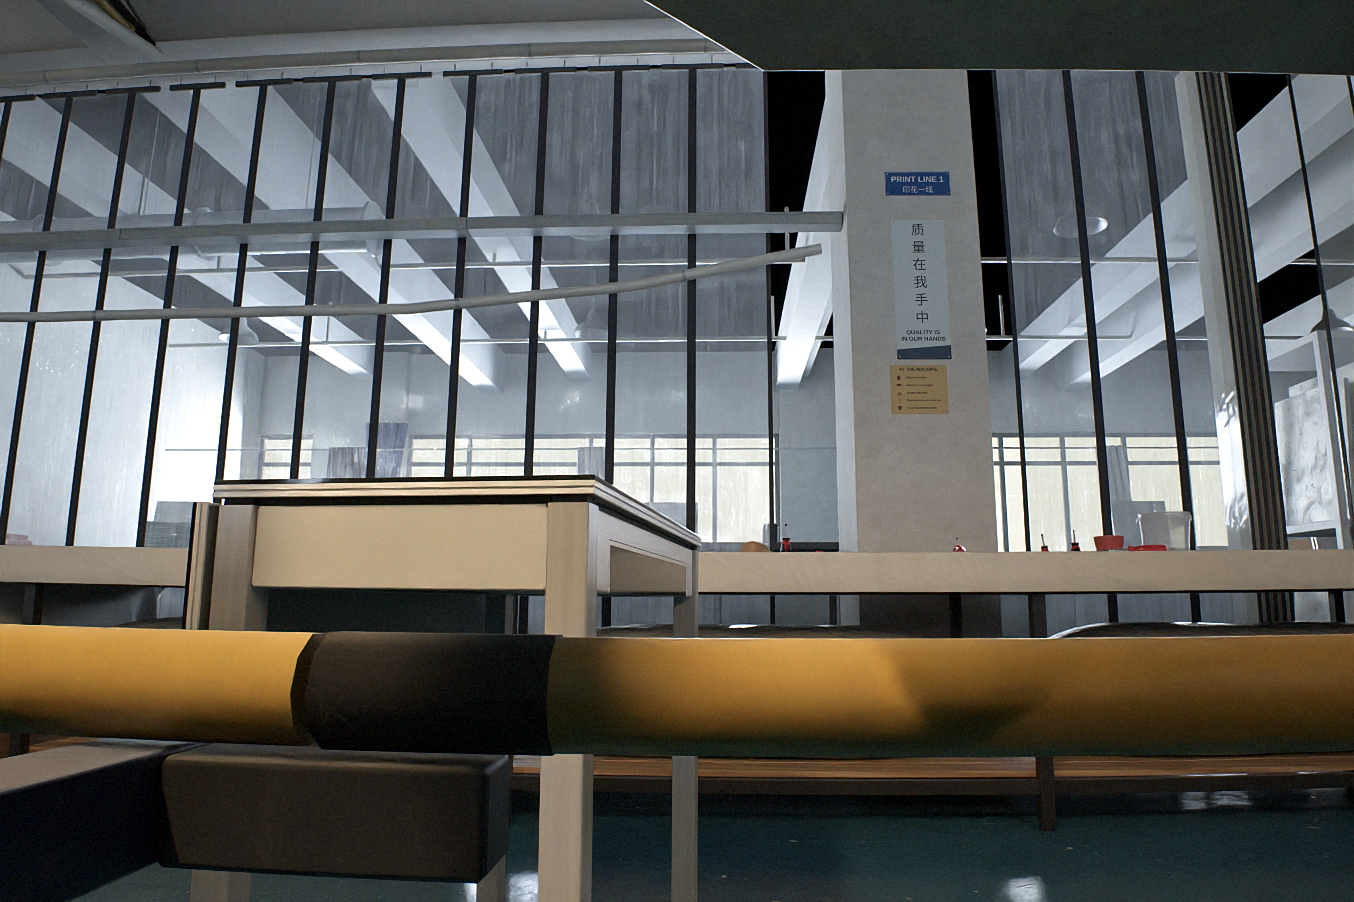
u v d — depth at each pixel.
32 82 4.530
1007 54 0.306
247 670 0.301
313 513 0.857
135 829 0.284
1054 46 0.300
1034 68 0.314
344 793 0.292
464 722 0.294
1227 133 4.160
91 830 0.263
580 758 0.772
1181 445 4.013
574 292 4.181
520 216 4.168
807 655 0.299
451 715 0.294
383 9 4.390
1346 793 2.789
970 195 3.963
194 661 0.303
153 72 4.491
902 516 3.720
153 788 0.295
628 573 1.009
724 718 0.290
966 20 0.288
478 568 0.822
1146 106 4.323
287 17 4.410
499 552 0.822
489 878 1.500
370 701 0.294
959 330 3.853
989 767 2.585
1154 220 4.213
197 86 4.578
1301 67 0.306
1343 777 2.430
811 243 7.061
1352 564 2.471
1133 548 2.690
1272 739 0.285
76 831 0.257
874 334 3.866
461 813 0.290
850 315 3.890
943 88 4.065
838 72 4.197
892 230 3.946
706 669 0.295
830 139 4.541
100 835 0.267
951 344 3.843
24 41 4.472
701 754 0.300
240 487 0.866
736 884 2.000
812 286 8.026
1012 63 0.311
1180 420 4.034
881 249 3.935
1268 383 3.931
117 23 4.092
